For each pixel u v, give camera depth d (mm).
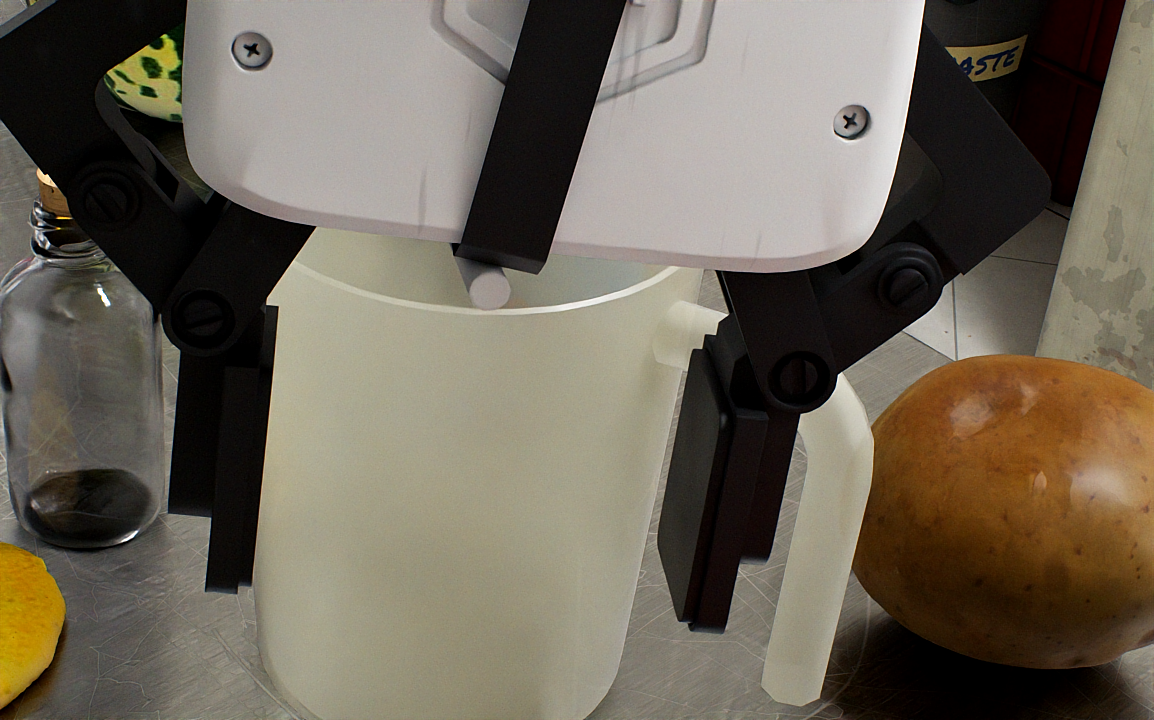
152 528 543
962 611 489
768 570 550
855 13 282
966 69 2312
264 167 283
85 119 300
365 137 282
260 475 316
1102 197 2059
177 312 307
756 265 296
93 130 301
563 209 288
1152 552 480
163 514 548
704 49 282
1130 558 479
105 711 486
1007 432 496
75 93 298
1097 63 2474
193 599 521
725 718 502
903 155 2375
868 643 529
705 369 336
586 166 286
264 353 316
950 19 2268
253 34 278
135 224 305
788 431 328
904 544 493
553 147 282
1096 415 496
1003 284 2416
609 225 290
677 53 281
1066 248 2118
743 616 534
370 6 275
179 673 499
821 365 320
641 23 280
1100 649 494
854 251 329
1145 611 486
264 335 322
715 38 281
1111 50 2456
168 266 308
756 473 322
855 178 292
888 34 285
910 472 497
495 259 292
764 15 280
